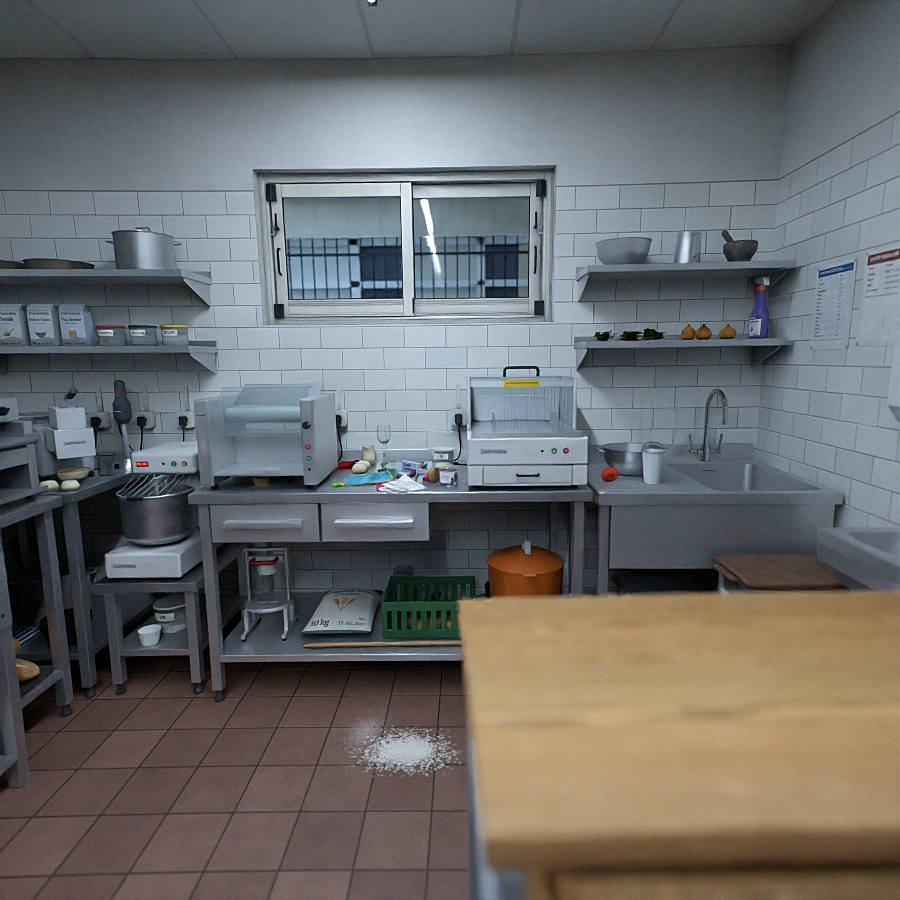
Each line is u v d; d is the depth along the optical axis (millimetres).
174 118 2694
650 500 2228
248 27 2397
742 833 525
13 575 2987
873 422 2075
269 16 2321
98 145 2719
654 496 2225
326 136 2693
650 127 2663
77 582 2393
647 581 2791
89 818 1844
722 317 2789
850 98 2214
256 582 3048
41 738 2232
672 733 651
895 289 1967
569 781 580
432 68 2640
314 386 2600
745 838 525
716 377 2835
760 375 2830
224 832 1775
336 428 2908
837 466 2270
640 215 2722
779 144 2667
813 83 2443
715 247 2739
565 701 710
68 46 2560
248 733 2222
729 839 525
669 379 2841
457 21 2358
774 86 2630
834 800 558
